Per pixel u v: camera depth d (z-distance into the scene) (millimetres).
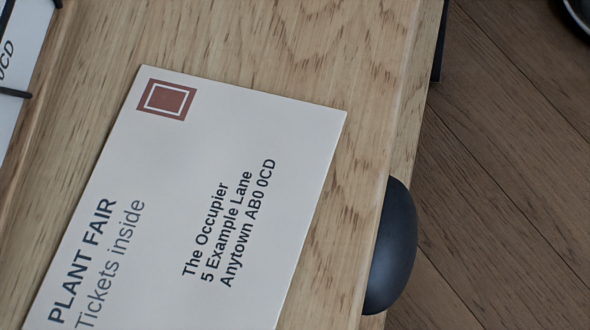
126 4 648
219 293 551
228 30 636
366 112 605
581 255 1469
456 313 1434
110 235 569
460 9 1681
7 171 580
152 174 586
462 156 1551
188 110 606
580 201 1509
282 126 599
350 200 578
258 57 626
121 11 646
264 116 602
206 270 557
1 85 582
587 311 1429
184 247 564
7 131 586
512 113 1584
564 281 1451
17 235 574
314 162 587
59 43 621
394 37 630
